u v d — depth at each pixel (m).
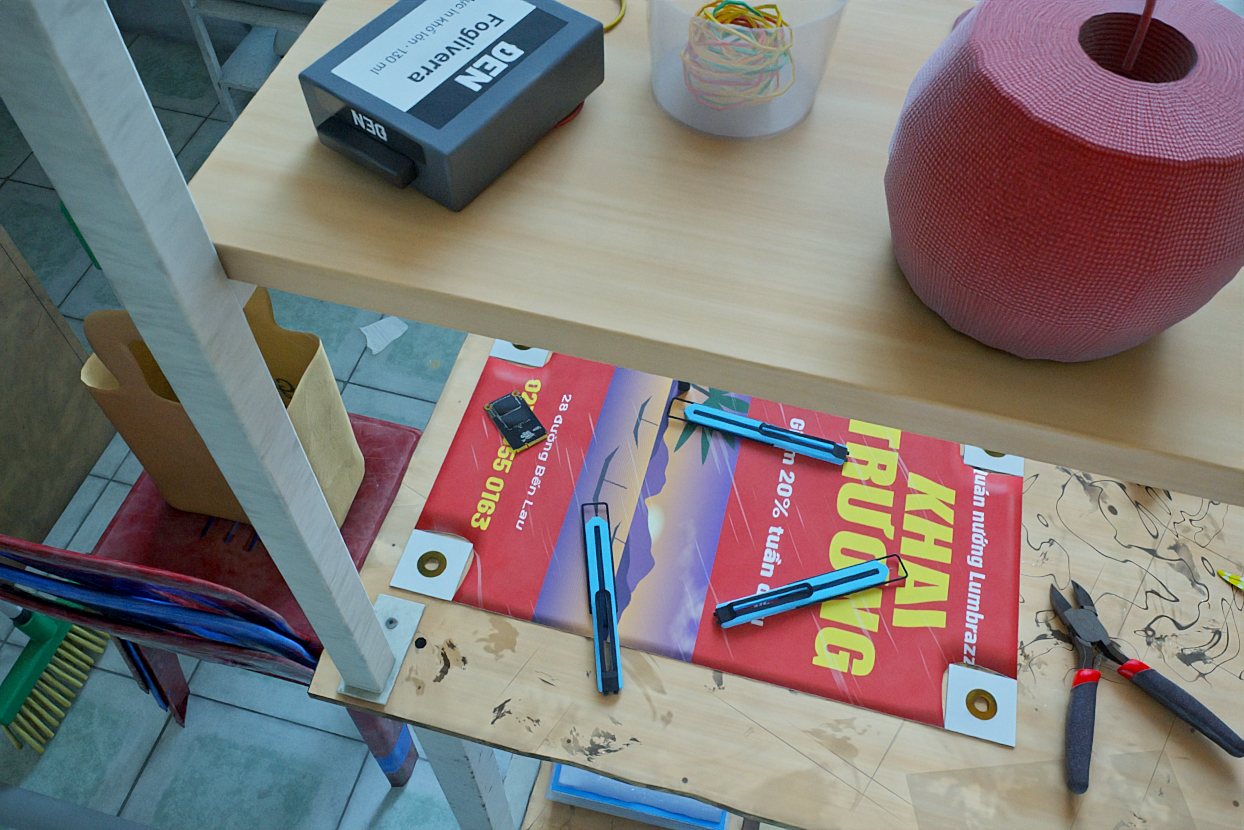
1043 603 0.681
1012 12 0.280
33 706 1.397
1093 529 0.715
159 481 1.102
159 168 0.291
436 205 0.345
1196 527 0.719
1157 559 0.703
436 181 0.334
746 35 0.381
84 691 1.473
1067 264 0.266
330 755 1.433
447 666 0.641
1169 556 0.705
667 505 0.714
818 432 0.755
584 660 0.646
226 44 2.336
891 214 0.316
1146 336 0.297
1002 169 0.264
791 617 0.668
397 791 1.407
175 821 1.374
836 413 0.319
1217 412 0.305
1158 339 0.321
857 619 0.668
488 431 0.745
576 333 0.320
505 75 0.341
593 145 0.366
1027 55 0.268
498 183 0.352
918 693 0.640
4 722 1.348
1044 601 0.681
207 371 0.348
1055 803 0.605
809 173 0.361
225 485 1.080
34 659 1.388
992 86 0.263
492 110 0.331
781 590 0.670
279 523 0.442
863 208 0.351
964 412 0.303
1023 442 0.307
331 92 0.337
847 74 0.395
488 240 0.336
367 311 1.912
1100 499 0.730
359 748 1.440
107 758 1.420
